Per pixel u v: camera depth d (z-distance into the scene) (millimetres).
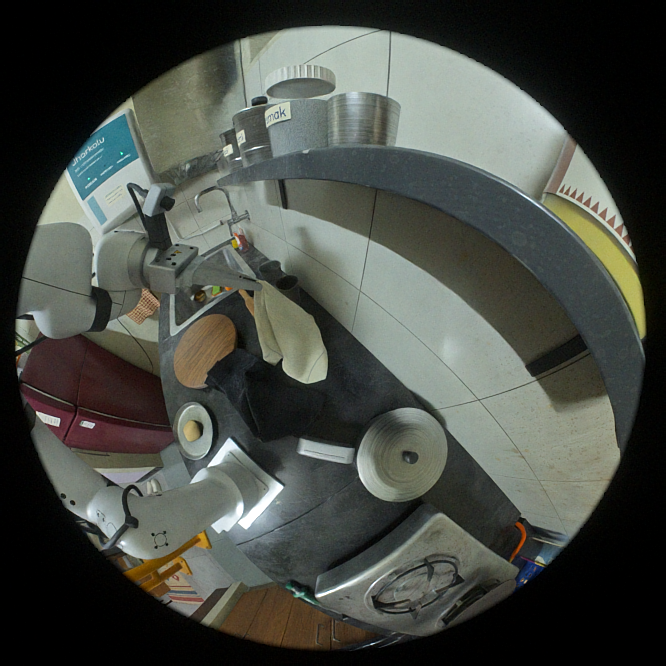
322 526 198
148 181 188
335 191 181
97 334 373
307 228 297
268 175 87
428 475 200
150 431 573
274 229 420
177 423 289
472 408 205
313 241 313
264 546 154
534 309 75
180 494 96
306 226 295
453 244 118
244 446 288
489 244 88
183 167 230
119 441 358
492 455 189
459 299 149
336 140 57
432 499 212
